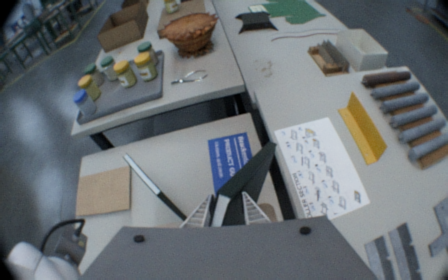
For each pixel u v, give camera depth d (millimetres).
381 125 601
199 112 1677
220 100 1715
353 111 617
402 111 596
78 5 4942
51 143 2072
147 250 100
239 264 88
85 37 3680
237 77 788
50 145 2057
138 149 801
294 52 995
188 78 823
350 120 623
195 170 723
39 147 2082
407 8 2962
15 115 2710
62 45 3882
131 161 518
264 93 728
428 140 522
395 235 419
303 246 96
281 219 601
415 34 2412
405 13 2854
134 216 658
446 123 558
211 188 682
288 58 973
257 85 896
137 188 713
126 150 807
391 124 579
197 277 80
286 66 942
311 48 935
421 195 457
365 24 2557
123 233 115
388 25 2548
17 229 1485
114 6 4540
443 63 2000
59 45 3968
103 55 1083
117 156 798
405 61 2052
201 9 1070
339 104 666
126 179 717
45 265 189
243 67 971
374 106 644
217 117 1627
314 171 558
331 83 720
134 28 1027
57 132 2153
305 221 120
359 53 802
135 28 1029
